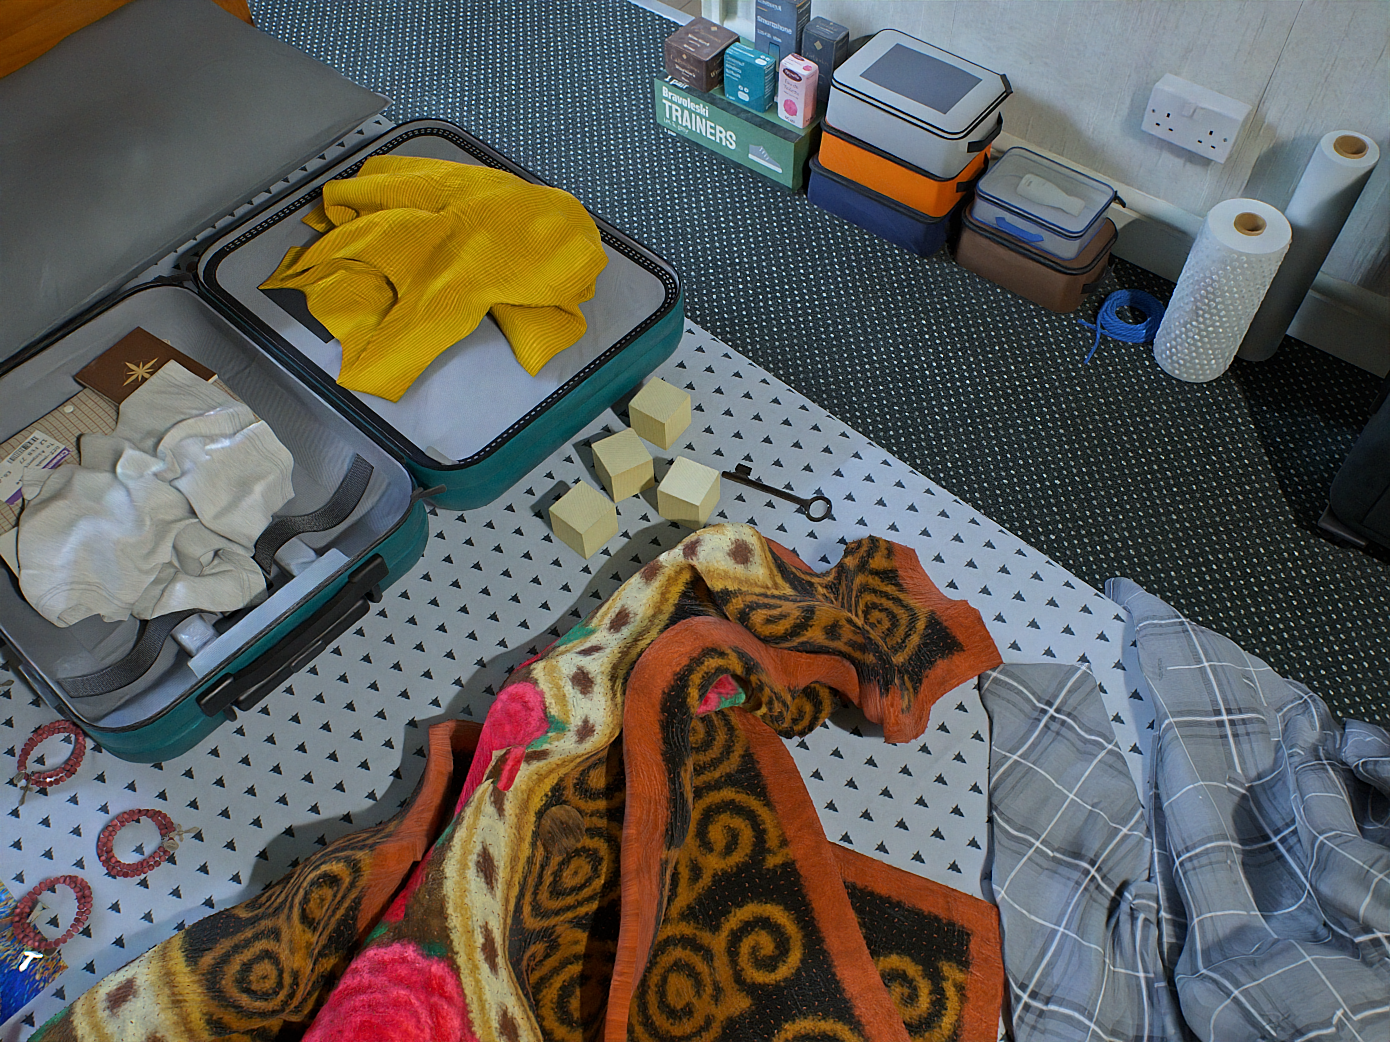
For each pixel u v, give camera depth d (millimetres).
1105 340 2122
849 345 2128
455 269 1364
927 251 2232
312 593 1175
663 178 2378
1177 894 1099
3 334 1436
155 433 1327
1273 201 1989
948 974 1064
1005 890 1095
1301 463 1968
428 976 960
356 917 1021
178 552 1268
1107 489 1947
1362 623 1804
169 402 1347
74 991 1083
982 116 2051
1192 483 1950
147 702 1225
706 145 2399
